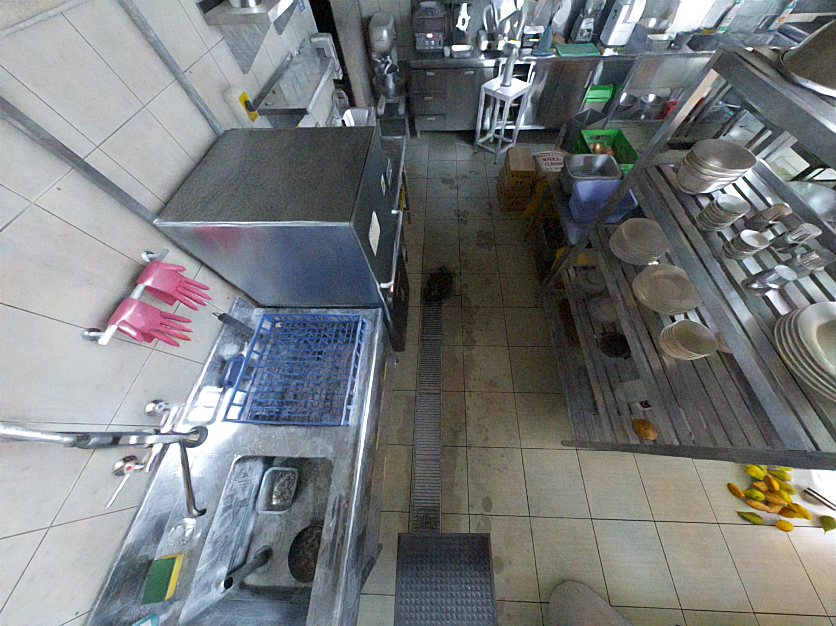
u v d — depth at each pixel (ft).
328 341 4.849
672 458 5.463
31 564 1.939
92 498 2.277
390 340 5.680
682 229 2.944
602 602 3.976
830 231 2.740
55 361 2.050
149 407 2.695
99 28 2.294
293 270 3.303
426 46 9.076
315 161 3.102
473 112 10.563
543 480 5.338
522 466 5.468
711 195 3.201
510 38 7.944
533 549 4.825
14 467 1.857
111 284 2.394
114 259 2.414
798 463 1.908
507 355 6.661
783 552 4.707
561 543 4.852
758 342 2.261
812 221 2.873
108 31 2.356
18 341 1.869
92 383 2.270
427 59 9.081
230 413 3.406
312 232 2.665
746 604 4.404
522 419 5.913
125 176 2.492
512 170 7.888
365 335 3.900
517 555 4.787
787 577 4.548
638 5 8.070
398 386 6.355
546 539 4.885
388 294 4.288
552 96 10.066
